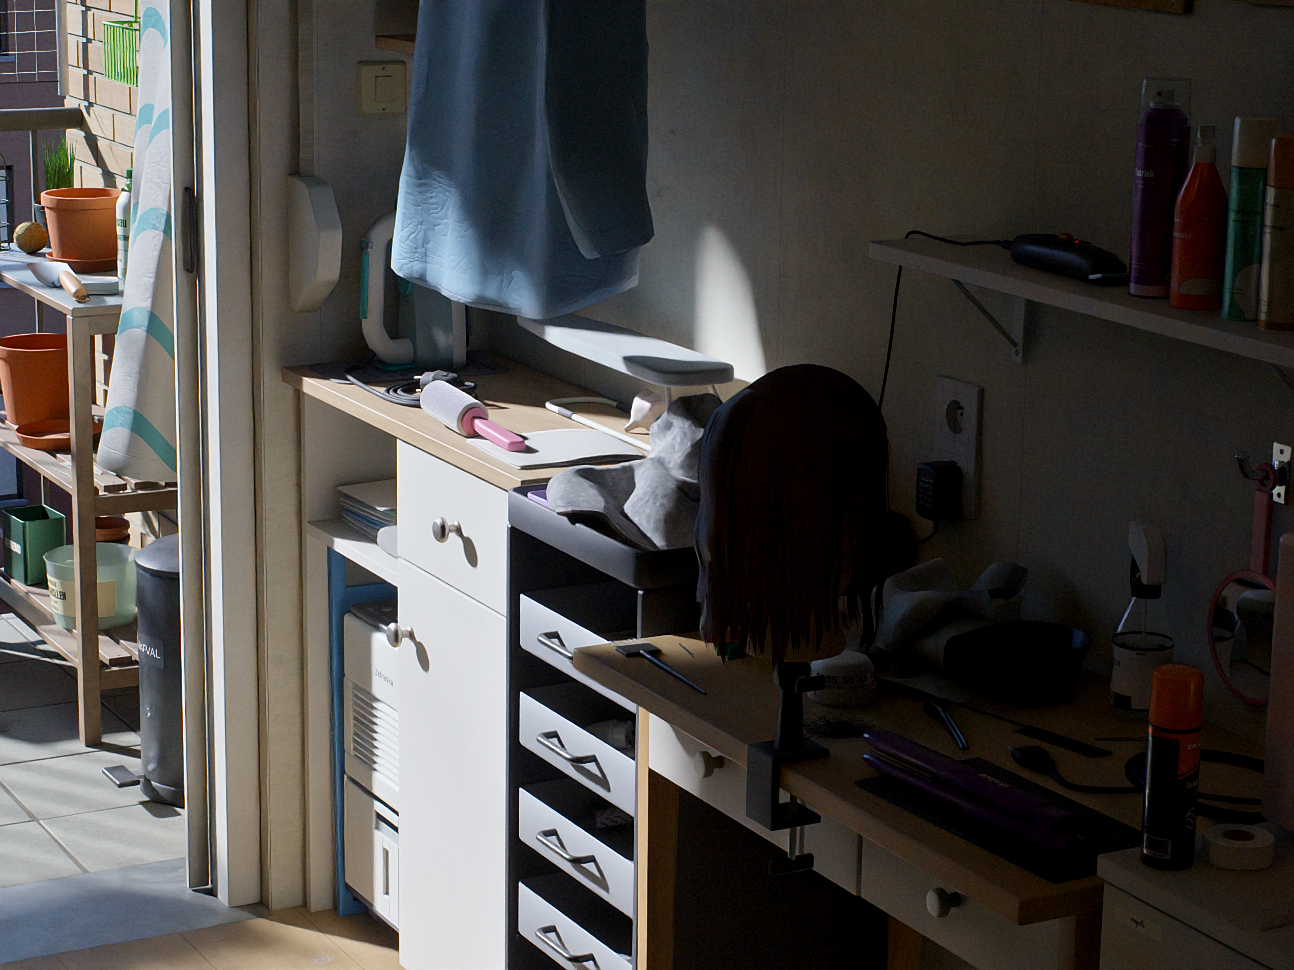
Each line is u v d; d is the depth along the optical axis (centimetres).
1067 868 255.3
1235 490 292.9
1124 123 302.8
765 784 283.6
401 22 425.6
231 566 434.2
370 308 419.6
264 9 415.1
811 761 283.8
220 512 431.8
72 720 535.8
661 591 327.4
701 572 278.8
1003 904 251.2
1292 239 266.2
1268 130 270.3
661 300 394.9
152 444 462.8
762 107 366.6
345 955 429.7
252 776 443.2
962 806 268.0
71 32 581.7
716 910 340.3
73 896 449.5
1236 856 245.1
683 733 315.6
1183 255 279.4
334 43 421.3
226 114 418.9
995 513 330.3
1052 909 250.8
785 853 343.4
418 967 405.1
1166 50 295.7
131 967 424.1
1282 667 249.3
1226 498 294.2
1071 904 251.7
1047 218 316.2
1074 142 310.6
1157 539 293.3
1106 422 310.5
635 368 373.9
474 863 384.6
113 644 531.6
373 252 417.9
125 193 527.8
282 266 424.8
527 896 363.0
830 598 279.3
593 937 347.8
